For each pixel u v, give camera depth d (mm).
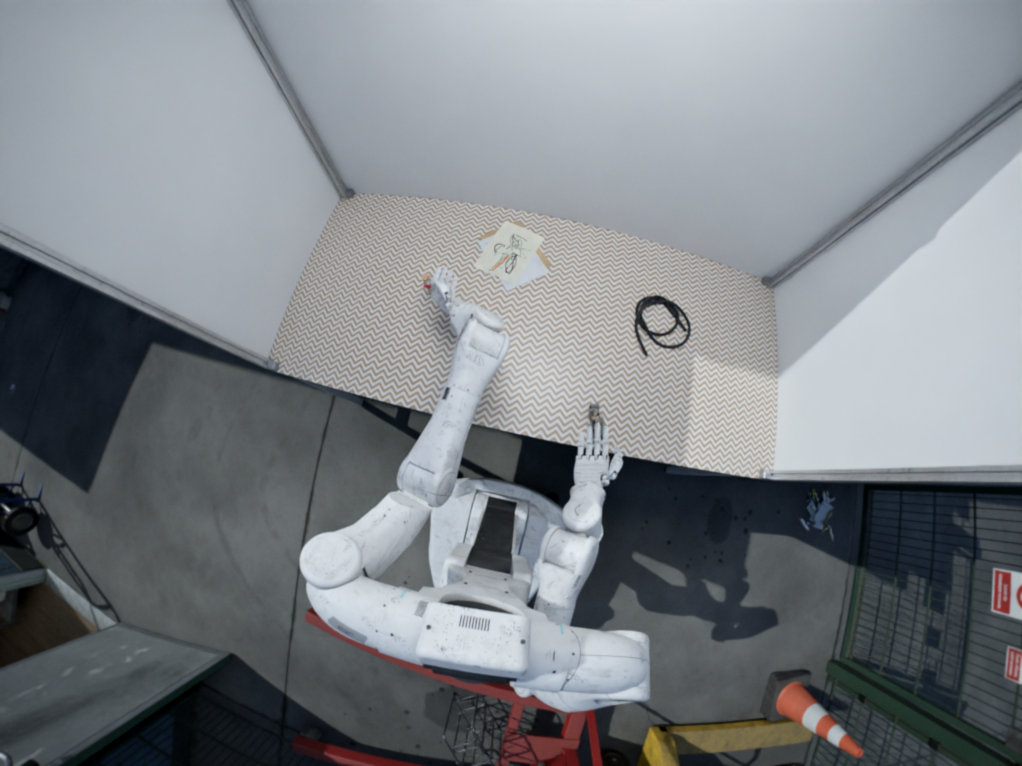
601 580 1525
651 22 431
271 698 1299
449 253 1062
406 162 953
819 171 587
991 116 281
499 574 682
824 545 1523
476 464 1665
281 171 795
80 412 1679
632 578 1524
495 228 1086
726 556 1537
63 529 1453
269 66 584
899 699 881
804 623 1409
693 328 1009
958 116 325
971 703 1124
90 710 670
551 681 341
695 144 668
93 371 1762
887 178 510
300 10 469
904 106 366
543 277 1042
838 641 1361
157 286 529
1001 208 300
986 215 327
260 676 1331
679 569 1529
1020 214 272
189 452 1640
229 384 1748
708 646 1412
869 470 530
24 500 1384
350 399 1563
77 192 321
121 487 1561
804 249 844
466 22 500
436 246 1069
